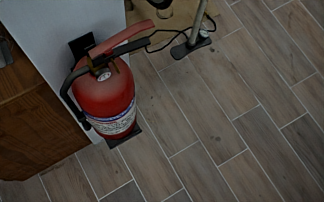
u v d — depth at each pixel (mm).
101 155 1671
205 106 1776
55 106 1051
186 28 1917
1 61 825
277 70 1861
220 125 1745
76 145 1569
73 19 676
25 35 640
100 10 698
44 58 743
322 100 1813
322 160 1707
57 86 893
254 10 1982
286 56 1891
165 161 1673
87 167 1649
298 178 1672
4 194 1595
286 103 1799
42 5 593
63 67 822
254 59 1878
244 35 1925
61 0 608
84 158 1663
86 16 690
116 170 1650
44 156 1448
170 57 1863
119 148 1685
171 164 1669
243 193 1638
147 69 1833
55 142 1362
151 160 1672
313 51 1907
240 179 1659
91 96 718
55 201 1593
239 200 1627
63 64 809
